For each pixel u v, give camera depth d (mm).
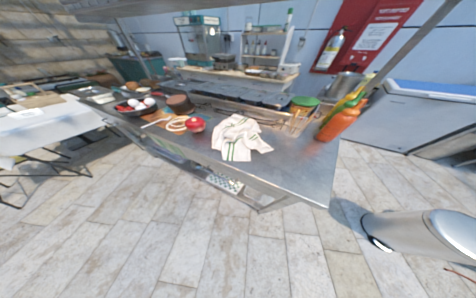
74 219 991
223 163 389
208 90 648
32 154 1542
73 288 719
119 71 3098
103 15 660
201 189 1181
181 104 555
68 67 2752
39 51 2400
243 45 1756
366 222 923
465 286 719
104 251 843
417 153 1475
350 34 1314
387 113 1265
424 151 1422
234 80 1746
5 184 1229
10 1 1998
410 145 1390
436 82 1303
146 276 754
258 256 821
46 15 2277
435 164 1399
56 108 1018
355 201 1090
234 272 766
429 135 1244
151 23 2302
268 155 414
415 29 1129
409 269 772
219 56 1707
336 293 702
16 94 961
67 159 1477
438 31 1086
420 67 1277
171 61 2421
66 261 806
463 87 1106
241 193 927
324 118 555
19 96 946
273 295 697
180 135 499
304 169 370
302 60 1683
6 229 941
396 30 1158
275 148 439
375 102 1256
